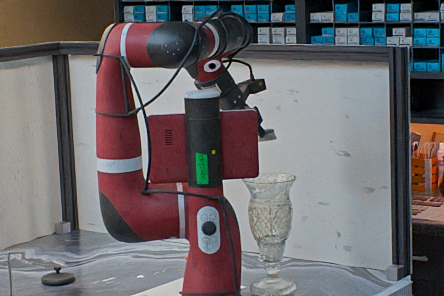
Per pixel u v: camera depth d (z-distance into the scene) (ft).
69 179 13.114
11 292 9.068
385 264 11.112
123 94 8.749
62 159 13.119
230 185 12.016
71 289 10.897
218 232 8.701
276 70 11.483
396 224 10.831
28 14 15.886
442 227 12.628
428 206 13.518
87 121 12.984
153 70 12.355
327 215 11.424
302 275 11.068
